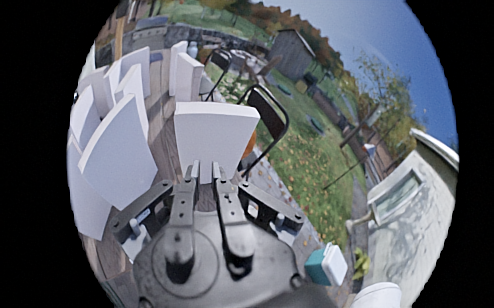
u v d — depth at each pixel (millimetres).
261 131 1758
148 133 230
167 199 60
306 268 877
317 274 768
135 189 121
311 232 1188
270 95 639
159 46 1072
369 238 1703
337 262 711
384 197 2186
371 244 1504
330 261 696
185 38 1406
